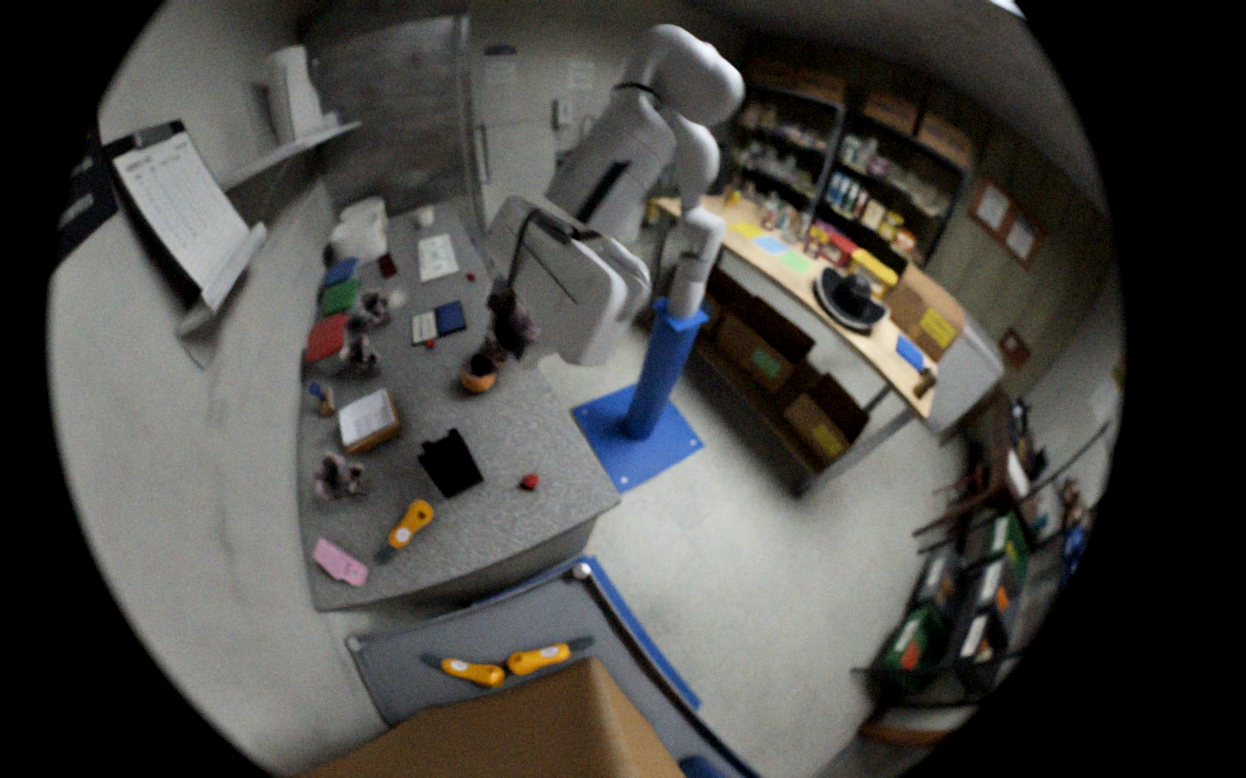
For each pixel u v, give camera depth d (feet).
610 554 3.472
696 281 2.598
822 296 2.879
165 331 0.436
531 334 1.061
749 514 3.793
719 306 5.092
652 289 5.916
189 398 0.544
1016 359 2.291
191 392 0.567
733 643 2.387
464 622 1.010
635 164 0.676
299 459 1.327
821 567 2.955
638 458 4.496
